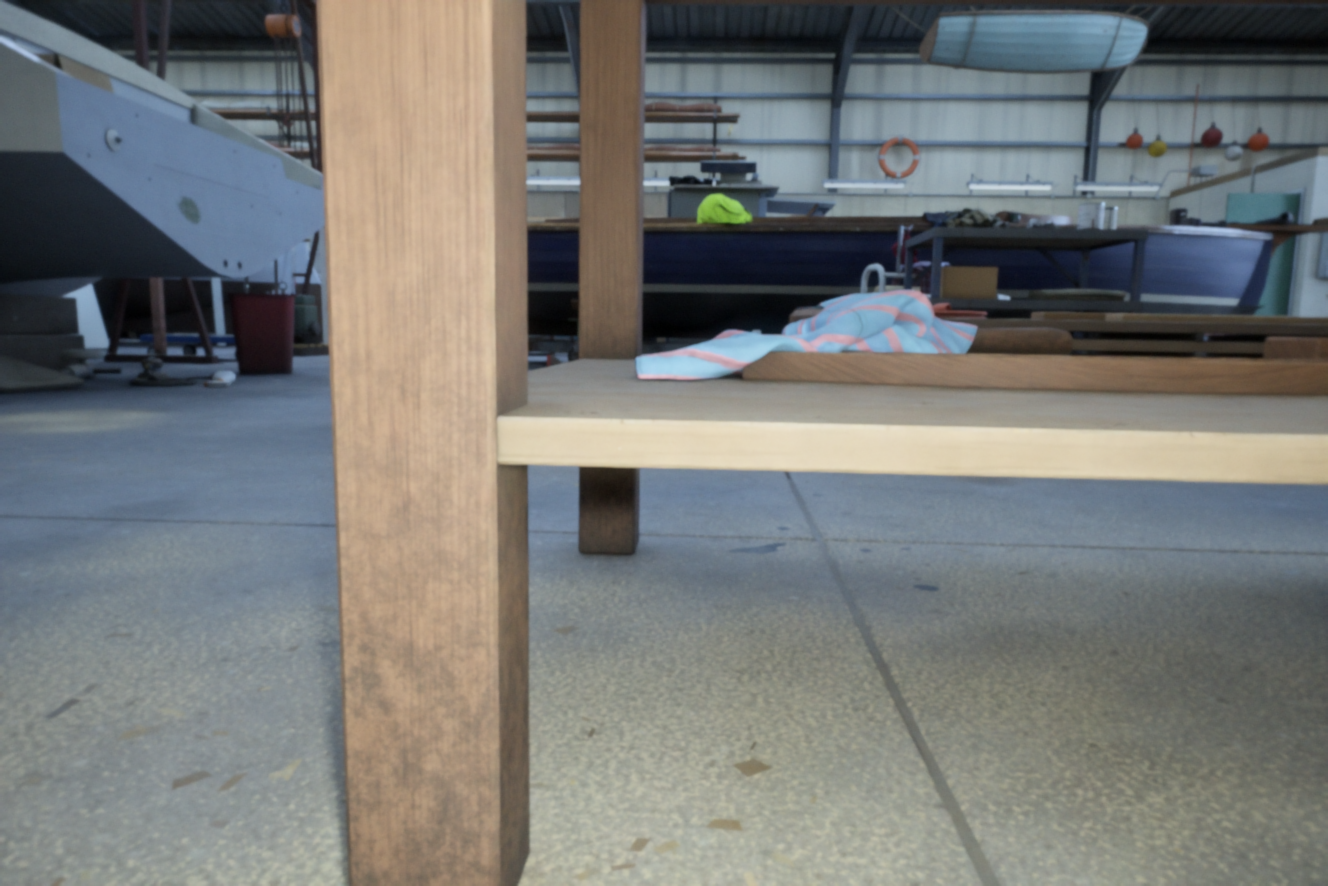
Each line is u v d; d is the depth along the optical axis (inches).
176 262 138.48
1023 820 19.99
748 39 530.83
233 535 45.06
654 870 17.91
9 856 17.99
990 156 549.24
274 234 160.92
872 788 21.27
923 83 545.19
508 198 14.98
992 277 159.31
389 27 13.58
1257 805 20.81
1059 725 24.88
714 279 214.78
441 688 15.04
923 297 29.64
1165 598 37.09
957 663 29.40
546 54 553.84
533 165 563.32
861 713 25.43
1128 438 14.10
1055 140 546.37
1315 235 411.44
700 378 25.99
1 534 44.41
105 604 33.88
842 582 39.02
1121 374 23.80
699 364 25.50
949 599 36.42
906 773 22.02
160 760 22.01
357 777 15.35
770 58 541.90
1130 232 156.15
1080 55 411.52
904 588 37.86
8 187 117.01
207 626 31.66
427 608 14.86
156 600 34.47
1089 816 20.21
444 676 15.01
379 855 15.53
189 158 134.45
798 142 547.96
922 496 59.07
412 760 15.25
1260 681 28.32
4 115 107.71
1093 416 16.55
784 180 557.36
